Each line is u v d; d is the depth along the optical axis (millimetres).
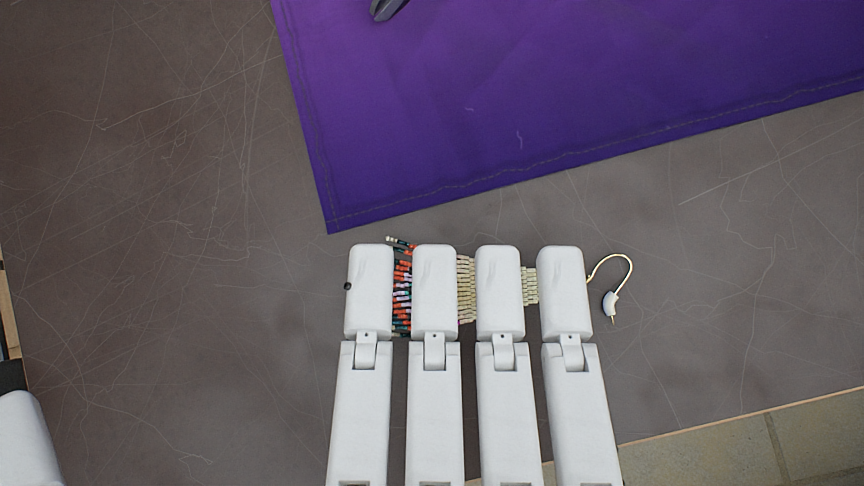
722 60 221
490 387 164
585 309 178
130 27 244
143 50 243
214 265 234
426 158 228
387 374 168
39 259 241
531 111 226
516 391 164
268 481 227
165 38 242
